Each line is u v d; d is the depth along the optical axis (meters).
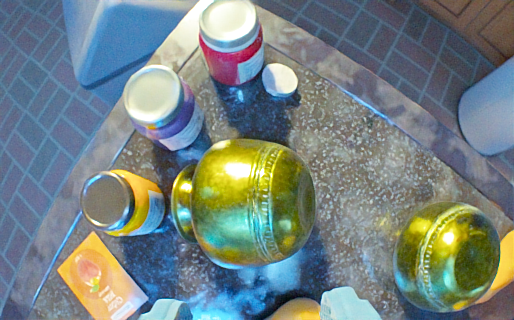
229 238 0.273
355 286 0.373
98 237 0.392
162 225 0.394
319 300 0.371
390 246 0.381
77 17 0.687
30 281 0.380
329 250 0.383
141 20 0.644
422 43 1.439
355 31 1.455
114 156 0.412
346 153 0.405
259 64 0.400
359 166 0.401
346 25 1.462
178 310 0.106
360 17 1.470
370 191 0.395
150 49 0.762
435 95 1.386
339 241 0.385
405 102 0.416
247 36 0.326
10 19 1.563
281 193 0.269
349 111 0.415
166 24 0.700
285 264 0.381
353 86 0.421
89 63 0.690
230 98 0.422
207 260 0.385
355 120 0.413
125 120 0.421
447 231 0.273
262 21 0.443
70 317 0.370
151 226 0.360
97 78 0.759
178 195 0.328
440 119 1.363
